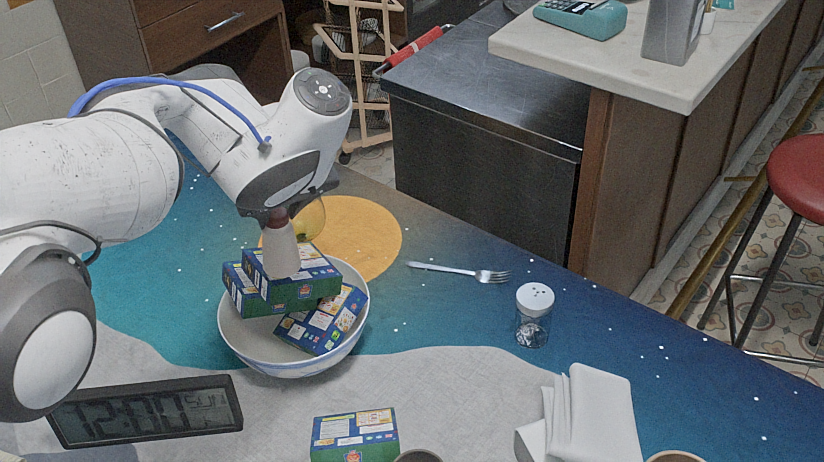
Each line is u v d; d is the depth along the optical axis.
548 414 1.110
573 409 1.089
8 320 0.464
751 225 1.990
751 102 2.653
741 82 2.383
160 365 1.324
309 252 1.303
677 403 1.215
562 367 1.282
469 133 1.721
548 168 1.628
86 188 0.556
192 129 0.833
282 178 0.830
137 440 1.198
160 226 1.617
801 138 1.787
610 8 1.459
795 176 1.675
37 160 0.530
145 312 1.424
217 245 1.561
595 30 1.462
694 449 1.150
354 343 1.244
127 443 1.201
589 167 1.552
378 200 1.652
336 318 1.234
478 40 1.929
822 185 1.641
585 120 1.625
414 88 1.759
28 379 0.474
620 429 1.068
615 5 1.468
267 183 0.822
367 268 1.489
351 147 3.018
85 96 0.674
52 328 0.483
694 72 1.369
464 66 1.828
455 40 1.934
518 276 1.453
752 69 2.387
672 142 1.956
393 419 1.147
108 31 2.536
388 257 1.510
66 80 2.844
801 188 1.650
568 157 1.576
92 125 0.595
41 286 0.487
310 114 0.824
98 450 1.196
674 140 1.965
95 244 0.568
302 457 1.171
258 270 1.220
